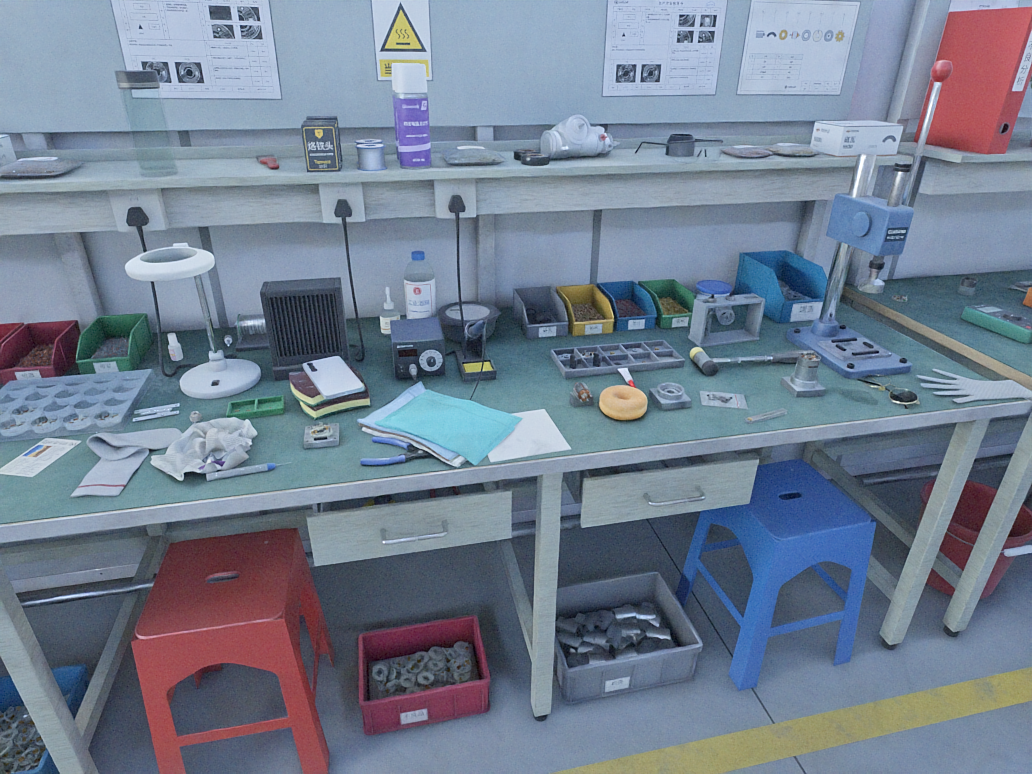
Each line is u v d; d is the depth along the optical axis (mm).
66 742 1236
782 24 1581
